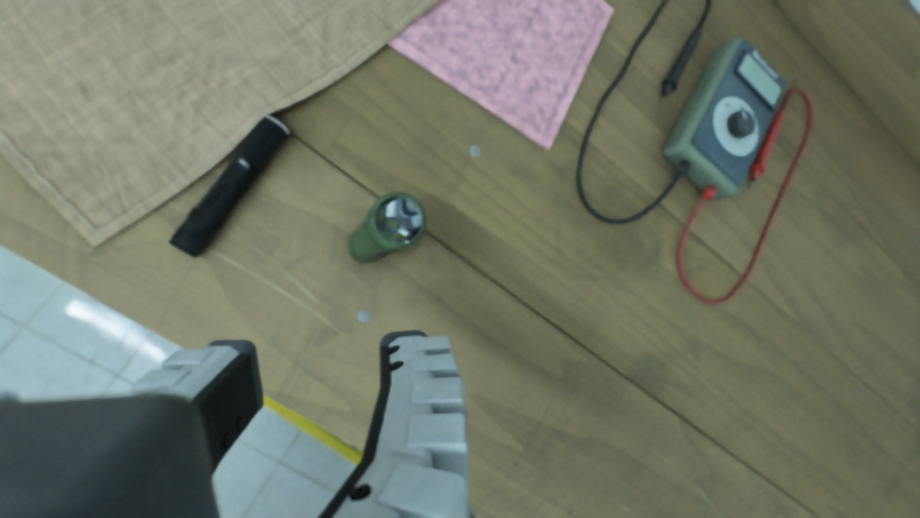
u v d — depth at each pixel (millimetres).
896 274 598
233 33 343
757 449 488
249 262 335
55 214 298
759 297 509
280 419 1150
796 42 571
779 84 492
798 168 551
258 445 1128
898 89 569
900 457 568
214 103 334
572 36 448
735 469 475
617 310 443
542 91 430
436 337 129
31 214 294
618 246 450
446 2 404
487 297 397
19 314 993
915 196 628
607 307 439
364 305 361
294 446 1155
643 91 478
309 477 1161
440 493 74
